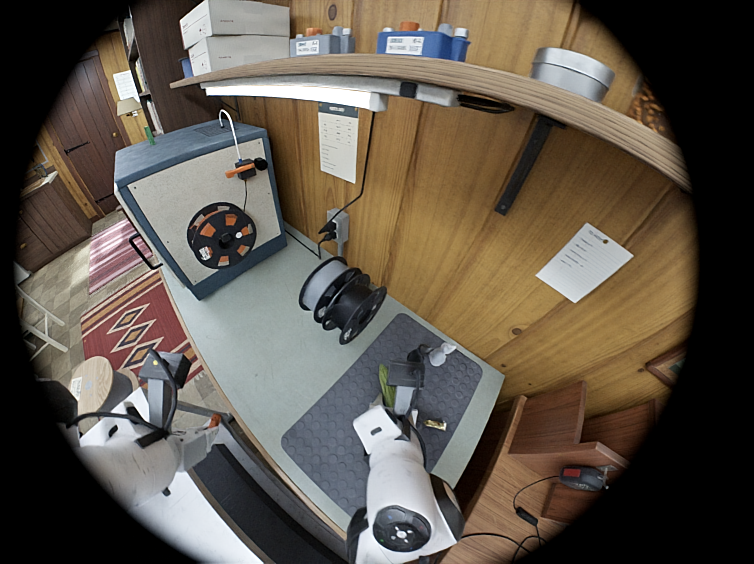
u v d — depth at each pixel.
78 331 1.110
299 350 0.605
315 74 0.215
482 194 0.379
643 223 0.202
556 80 0.101
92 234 1.931
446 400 0.520
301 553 0.437
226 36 0.315
